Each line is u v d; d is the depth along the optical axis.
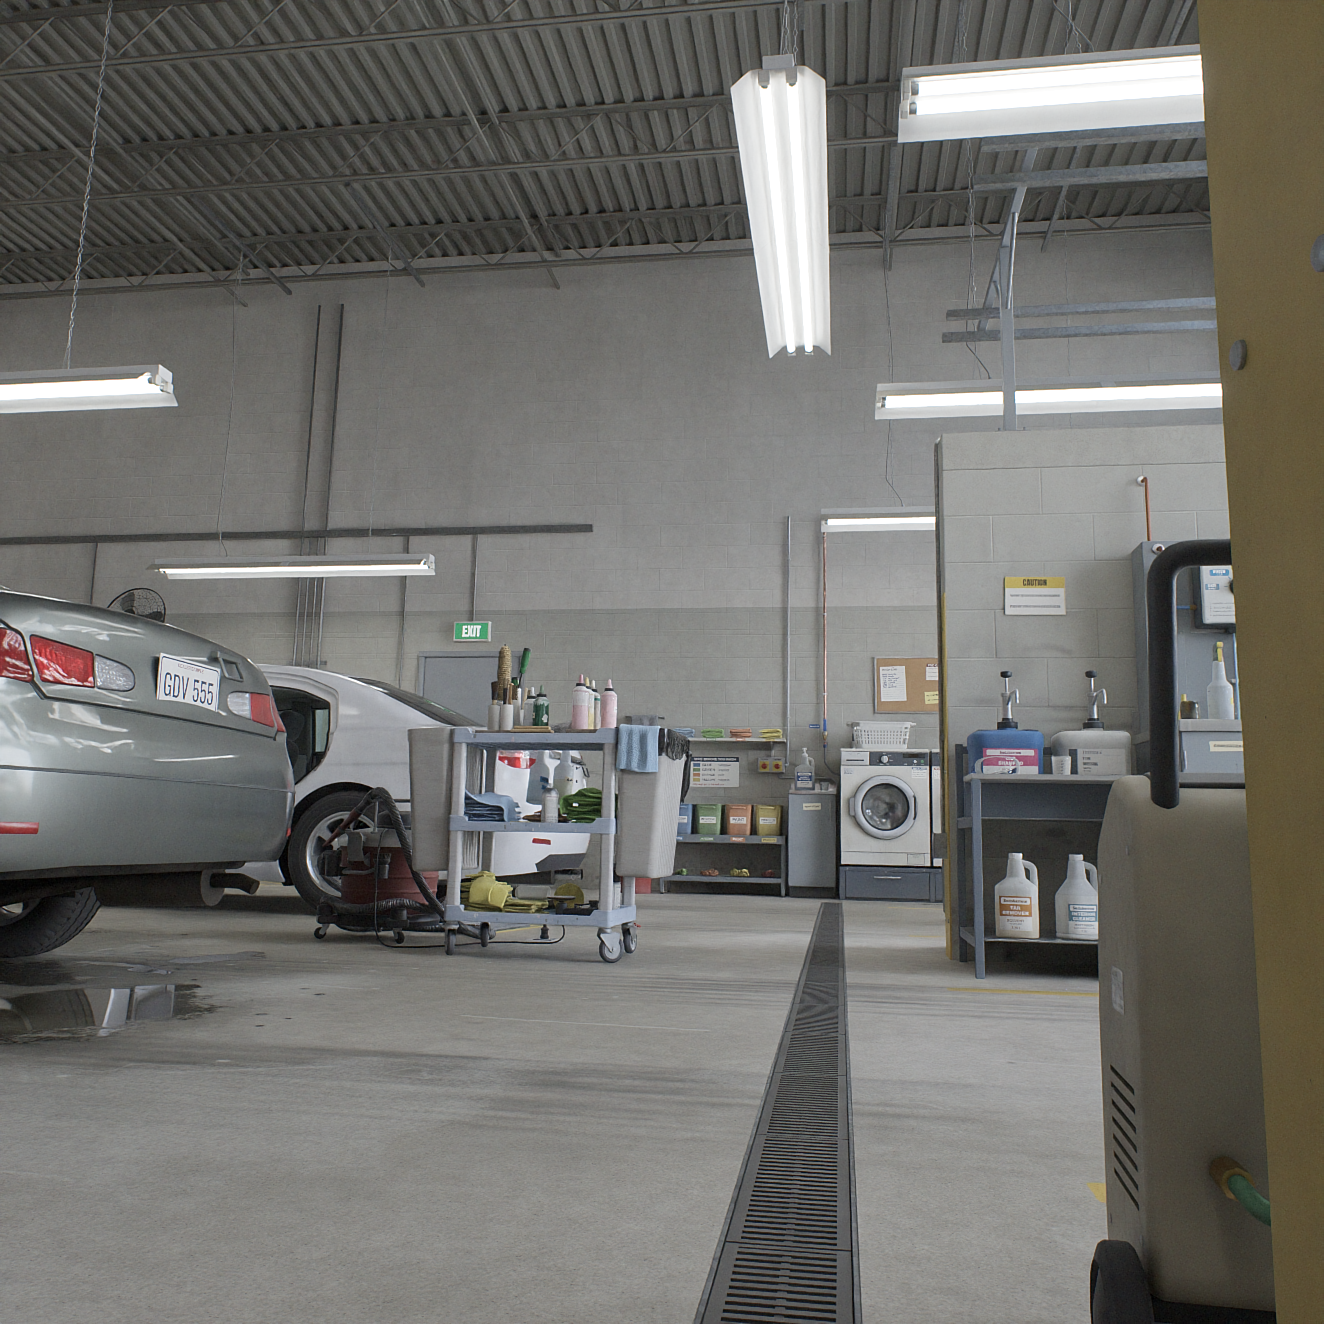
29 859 2.586
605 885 4.227
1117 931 1.076
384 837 4.847
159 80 8.606
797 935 5.584
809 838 9.223
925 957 4.646
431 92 8.715
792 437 10.302
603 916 4.204
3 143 9.475
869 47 8.071
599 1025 2.820
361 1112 1.899
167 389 5.675
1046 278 10.175
